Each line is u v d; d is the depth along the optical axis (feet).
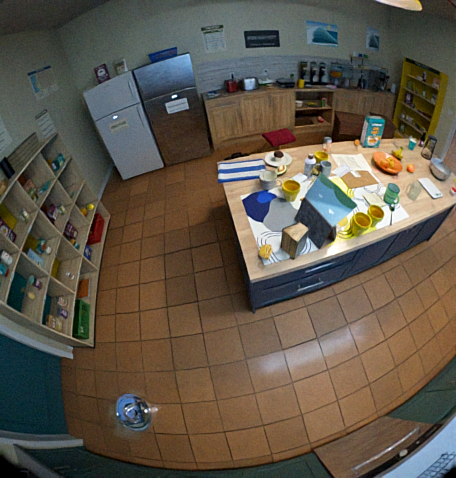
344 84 9.802
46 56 4.132
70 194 6.209
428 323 3.973
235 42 7.989
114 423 3.299
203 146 10.091
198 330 5.276
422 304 4.431
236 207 3.877
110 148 8.728
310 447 2.701
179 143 9.643
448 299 4.146
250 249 3.267
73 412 3.238
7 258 2.715
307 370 4.195
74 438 2.427
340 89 9.058
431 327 3.849
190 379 4.374
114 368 4.528
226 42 7.921
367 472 0.842
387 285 5.186
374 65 9.142
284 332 4.970
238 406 3.808
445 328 3.599
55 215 5.414
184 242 7.285
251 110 9.646
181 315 5.602
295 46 8.421
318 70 9.669
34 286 3.489
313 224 3.068
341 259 4.076
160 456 2.727
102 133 7.999
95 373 4.353
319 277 4.458
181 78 7.196
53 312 4.429
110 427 3.175
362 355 4.095
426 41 4.517
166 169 10.495
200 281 6.258
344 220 3.375
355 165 4.328
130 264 6.931
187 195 8.875
